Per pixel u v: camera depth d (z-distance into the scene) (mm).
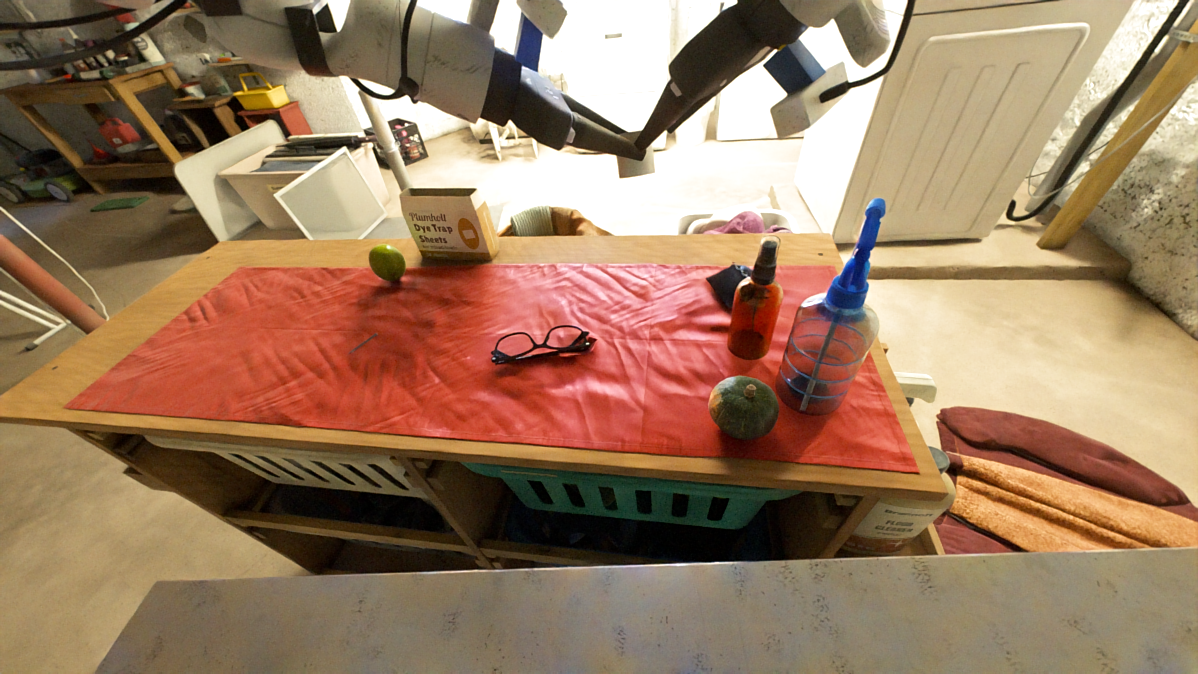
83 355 701
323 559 1228
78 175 3877
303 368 621
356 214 2676
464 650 323
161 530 1406
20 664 1161
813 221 2214
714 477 445
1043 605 306
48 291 1812
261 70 3420
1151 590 306
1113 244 1819
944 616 308
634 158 453
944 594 317
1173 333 1560
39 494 1559
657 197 2732
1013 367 1525
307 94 3490
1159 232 1652
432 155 3720
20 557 1388
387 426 529
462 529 772
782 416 482
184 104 3374
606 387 538
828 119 1998
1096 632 293
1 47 3590
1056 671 281
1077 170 1996
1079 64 1455
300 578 373
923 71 1506
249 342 678
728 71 313
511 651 319
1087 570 319
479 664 315
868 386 499
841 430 462
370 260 725
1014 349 1581
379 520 1202
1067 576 317
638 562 790
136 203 3554
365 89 382
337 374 605
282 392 590
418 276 767
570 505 797
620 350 582
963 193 1792
